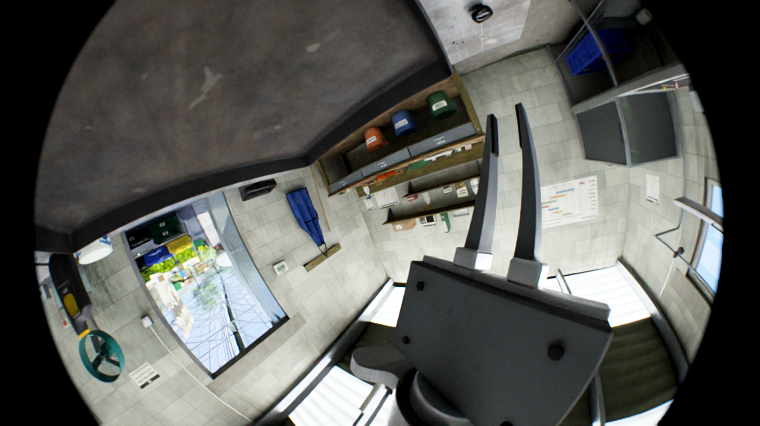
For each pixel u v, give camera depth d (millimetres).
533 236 57
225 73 86
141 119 54
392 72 194
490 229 87
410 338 101
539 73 993
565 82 819
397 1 76
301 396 1451
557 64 775
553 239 1575
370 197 2736
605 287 987
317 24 84
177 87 62
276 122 213
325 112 251
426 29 107
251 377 1180
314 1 60
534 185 60
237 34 58
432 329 88
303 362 1724
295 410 1322
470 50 163
